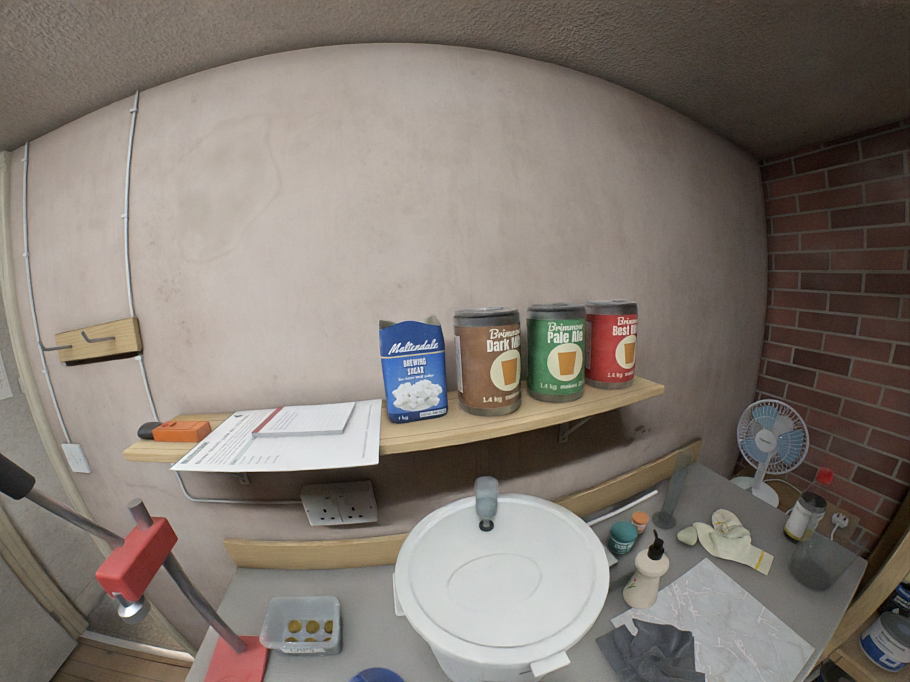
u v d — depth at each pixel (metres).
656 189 0.551
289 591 0.459
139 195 0.346
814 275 0.533
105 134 0.291
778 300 0.691
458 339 0.414
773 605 0.233
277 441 0.350
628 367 0.441
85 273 0.338
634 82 0.459
